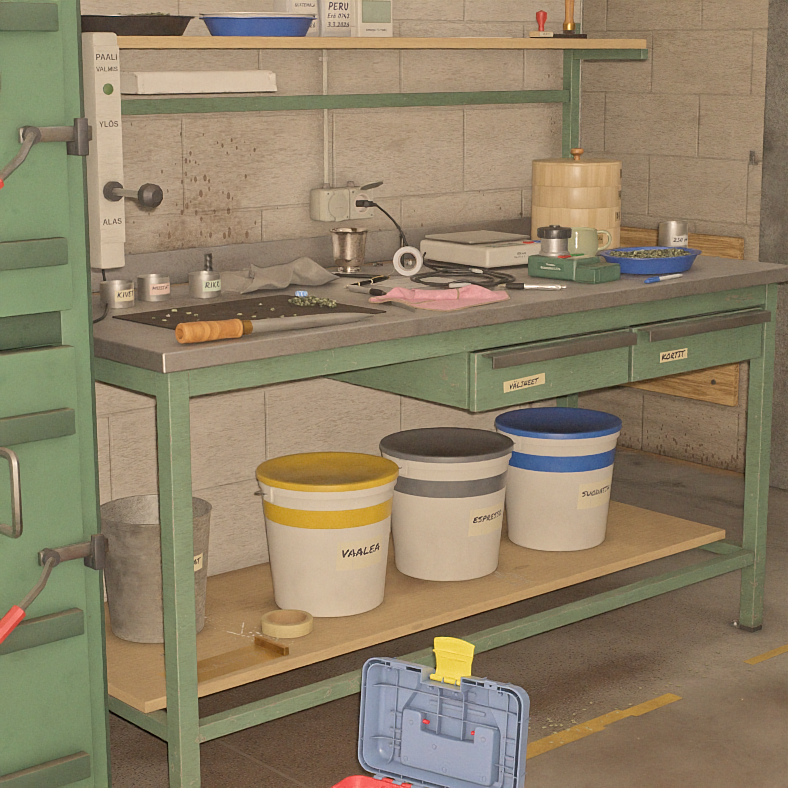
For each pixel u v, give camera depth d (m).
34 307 2.477
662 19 5.354
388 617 3.338
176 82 2.944
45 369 2.505
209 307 3.112
